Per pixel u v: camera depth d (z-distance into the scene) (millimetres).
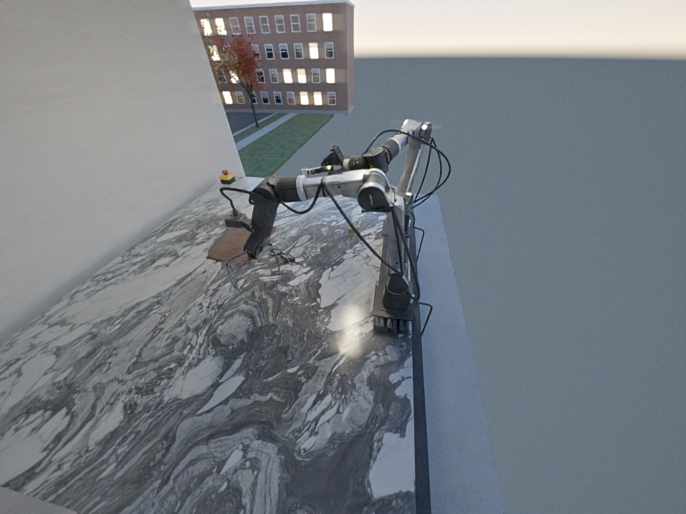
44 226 861
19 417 574
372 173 522
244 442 534
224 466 503
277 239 1105
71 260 948
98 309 817
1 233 763
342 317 780
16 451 524
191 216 1271
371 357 678
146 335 740
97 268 1040
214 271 951
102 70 977
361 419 564
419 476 489
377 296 798
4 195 760
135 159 1146
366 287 876
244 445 530
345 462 506
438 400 1394
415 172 942
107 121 1016
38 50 795
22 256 815
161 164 1280
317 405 588
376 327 727
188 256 1023
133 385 628
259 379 637
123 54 1044
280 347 704
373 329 740
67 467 503
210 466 503
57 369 662
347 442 532
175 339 728
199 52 1436
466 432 1275
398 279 643
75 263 962
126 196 1125
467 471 1156
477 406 1367
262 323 767
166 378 641
